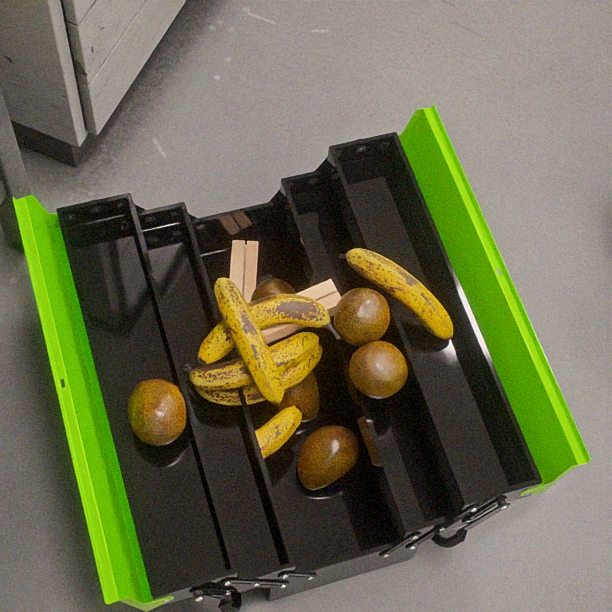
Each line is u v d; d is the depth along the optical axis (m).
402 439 1.451
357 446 1.503
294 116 1.816
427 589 1.476
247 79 1.844
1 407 1.552
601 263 1.728
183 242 1.568
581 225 1.757
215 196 1.735
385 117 1.828
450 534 1.513
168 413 1.316
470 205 1.454
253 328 1.354
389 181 1.569
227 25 1.894
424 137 1.525
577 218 1.763
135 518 1.278
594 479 1.563
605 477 1.566
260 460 1.375
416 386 1.388
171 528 1.327
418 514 1.407
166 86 1.826
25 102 1.591
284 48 1.880
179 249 1.563
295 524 1.503
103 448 1.352
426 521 1.403
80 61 1.498
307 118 1.816
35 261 1.378
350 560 1.381
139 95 1.814
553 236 1.744
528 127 1.839
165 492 1.347
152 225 1.568
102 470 1.313
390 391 1.374
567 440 1.310
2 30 1.459
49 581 1.447
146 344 1.435
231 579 1.270
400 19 1.927
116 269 1.482
